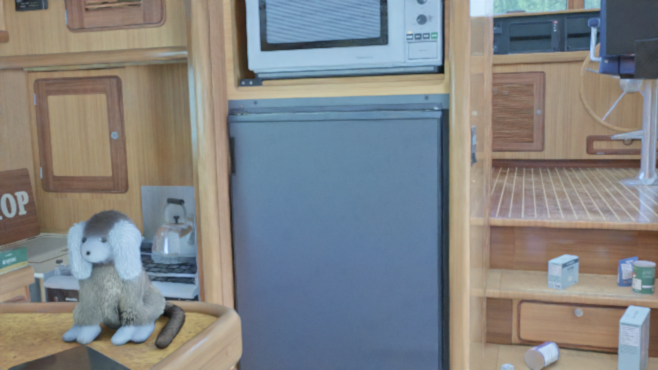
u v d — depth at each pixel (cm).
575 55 441.1
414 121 164.3
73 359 56.8
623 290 241.9
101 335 66.6
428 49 161.2
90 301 65.4
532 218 269.4
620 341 213.9
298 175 175.9
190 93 178.3
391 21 163.1
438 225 166.0
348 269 175.1
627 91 435.7
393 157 167.2
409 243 168.9
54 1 210.1
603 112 444.6
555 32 478.3
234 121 180.0
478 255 204.2
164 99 245.4
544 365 225.2
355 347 177.5
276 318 183.8
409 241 168.9
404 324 172.3
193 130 179.6
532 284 252.7
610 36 343.0
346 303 176.6
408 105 166.2
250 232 182.7
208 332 64.0
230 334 67.0
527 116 459.3
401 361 173.9
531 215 276.4
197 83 171.8
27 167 265.4
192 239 220.2
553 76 451.3
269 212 180.1
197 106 172.9
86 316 65.3
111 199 258.7
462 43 158.6
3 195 249.3
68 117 259.0
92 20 205.4
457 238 165.3
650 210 281.0
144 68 246.2
